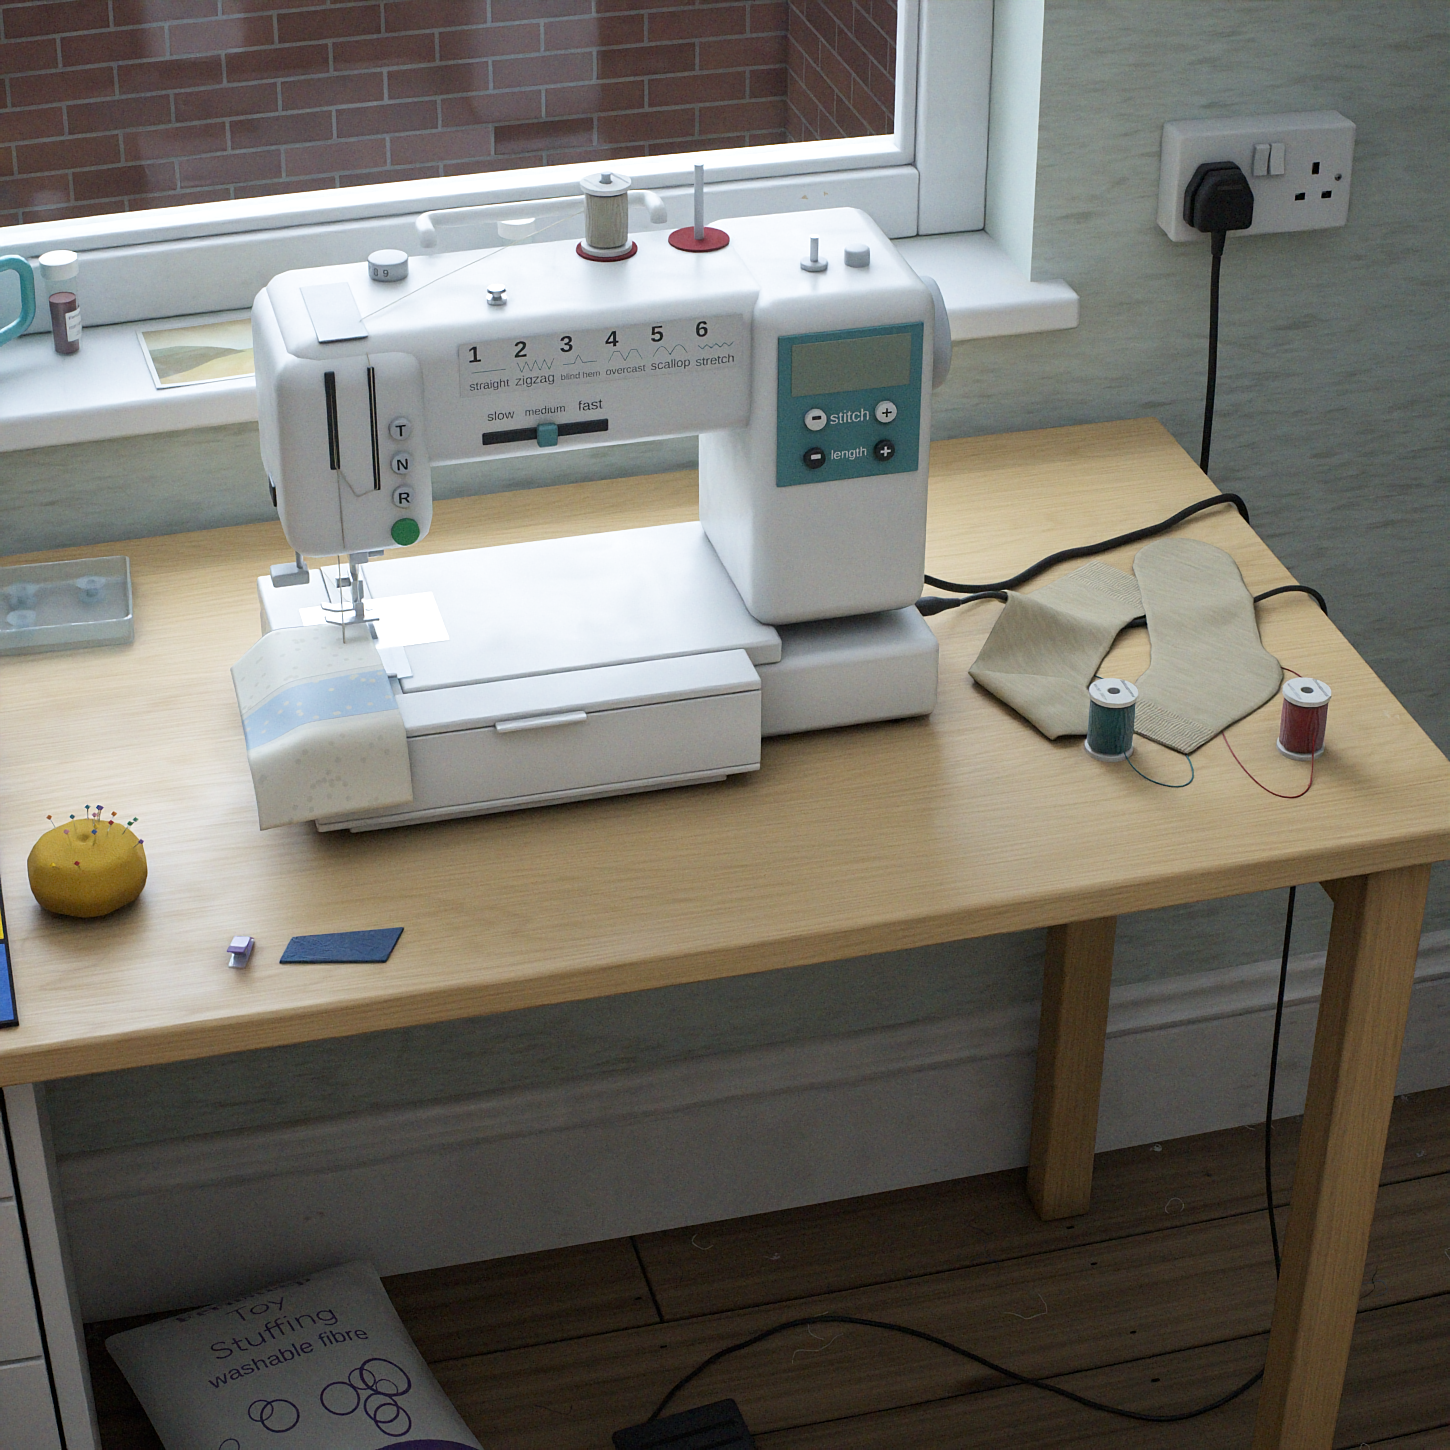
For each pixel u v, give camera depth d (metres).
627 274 1.839
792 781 1.915
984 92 2.312
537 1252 2.641
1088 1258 2.635
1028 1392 2.496
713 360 1.823
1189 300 2.338
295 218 2.236
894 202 2.341
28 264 2.138
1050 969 2.559
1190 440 2.405
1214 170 2.229
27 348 2.194
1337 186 2.276
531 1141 2.576
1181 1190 2.711
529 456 2.261
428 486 1.817
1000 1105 2.694
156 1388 2.385
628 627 1.919
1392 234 2.353
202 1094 2.487
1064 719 1.960
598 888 1.817
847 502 1.882
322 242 2.236
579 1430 2.458
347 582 1.910
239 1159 2.514
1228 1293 2.596
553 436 1.813
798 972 2.581
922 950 2.604
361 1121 2.530
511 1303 2.586
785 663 1.919
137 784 1.909
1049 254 2.285
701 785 1.910
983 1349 2.540
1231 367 2.379
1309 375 2.402
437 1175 2.569
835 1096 2.637
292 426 1.768
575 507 2.218
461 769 1.844
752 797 1.899
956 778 1.918
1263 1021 2.725
